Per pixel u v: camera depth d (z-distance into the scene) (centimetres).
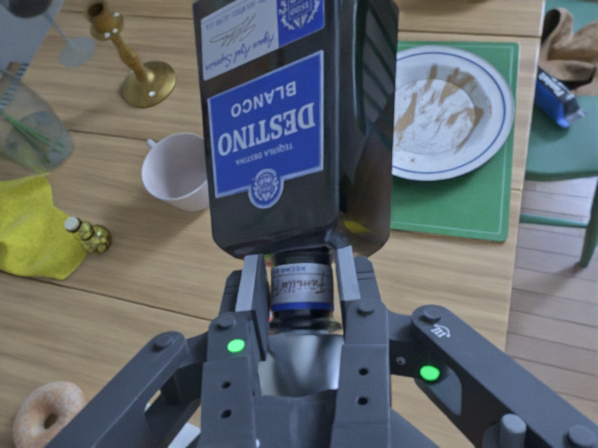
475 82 64.3
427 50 67.2
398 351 14.6
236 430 11.1
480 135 61.1
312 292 18.5
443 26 71.6
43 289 67.3
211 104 21.4
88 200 71.8
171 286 63.7
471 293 56.0
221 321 15.2
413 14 73.6
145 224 68.2
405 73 67.2
